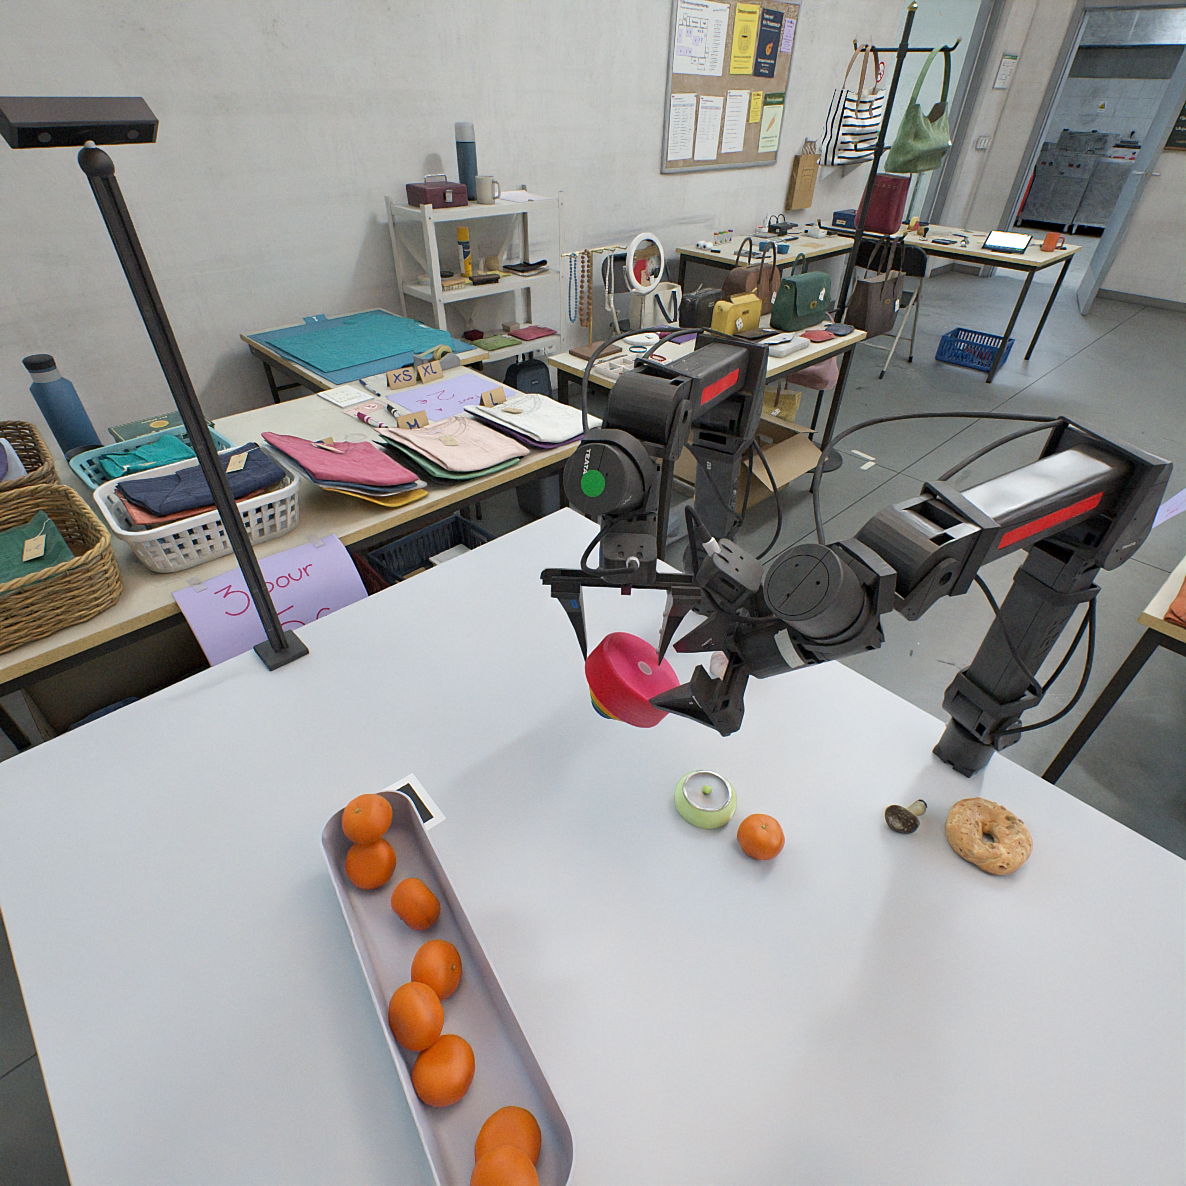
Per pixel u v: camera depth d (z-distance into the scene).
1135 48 8.373
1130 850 0.769
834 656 0.535
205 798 0.794
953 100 5.954
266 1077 0.575
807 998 0.635
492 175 3.020
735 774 0.840
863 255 4.203
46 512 1.306
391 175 2.717
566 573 0.664
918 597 0.498
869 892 0.721
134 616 1.176
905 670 2.180
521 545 1.243
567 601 0.641
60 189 2.059
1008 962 0.666
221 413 2.681
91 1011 0.612
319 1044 0.596
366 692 0.937
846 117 2.518
